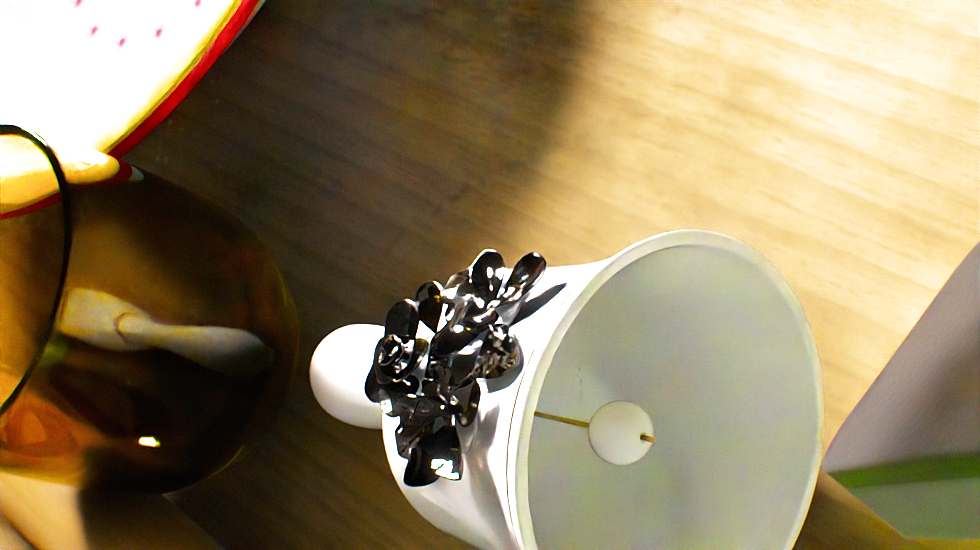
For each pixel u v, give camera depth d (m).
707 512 0.267
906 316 0.266
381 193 0.351
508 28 0.342
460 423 0.230
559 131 0.325
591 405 0.295
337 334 0.316
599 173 0.315
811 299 0.278
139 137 0.341
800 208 0.285
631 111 0.315
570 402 0.296
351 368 0.304
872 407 0.084
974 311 0.079
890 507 0.080
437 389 0.237
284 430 0.349
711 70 0.306
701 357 0.271
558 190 0.321
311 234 0.362
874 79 0.283
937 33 0.277
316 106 0.373
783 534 0.258
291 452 0.346
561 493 0.290
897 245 0.271
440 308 0.248
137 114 0.337
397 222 0.346
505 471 0.220
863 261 0.274
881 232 0.273
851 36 0.288
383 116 0.358
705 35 0.309
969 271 0.087
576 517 0.282
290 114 0.378
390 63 0.362
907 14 0.282
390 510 0.324
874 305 0.270
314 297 0.355
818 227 0.282
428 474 0.236
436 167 0.343
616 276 0.259
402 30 0.362
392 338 0.249
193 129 0.400
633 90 0.316
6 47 0.440
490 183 0.332
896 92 0.279
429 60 0.354
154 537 0.329
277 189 0.373
